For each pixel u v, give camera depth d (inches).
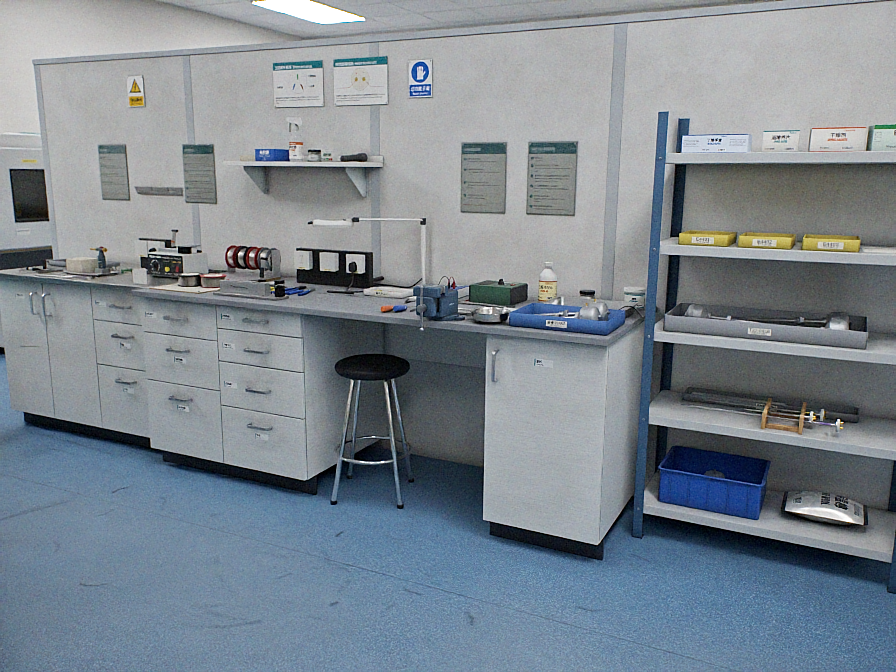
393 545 118.26
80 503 132.57
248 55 156.79
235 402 136.99
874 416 118.08
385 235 150.15
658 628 97.58
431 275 147.24
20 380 168.48
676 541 120.48
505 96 134.62
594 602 103.21
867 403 118.18
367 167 149.01
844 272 116.39
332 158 145.70
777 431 110.46
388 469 148.23
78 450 157.31
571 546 115.98
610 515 116.10
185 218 171.91
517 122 134.48
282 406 132.40
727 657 92.03
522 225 137.40
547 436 111.50
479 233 141.33
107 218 182.49
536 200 135.27
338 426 140.58
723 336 111.77
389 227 149.44
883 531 112.38
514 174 136.38
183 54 163.70
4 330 167.83
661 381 130.39
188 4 315.48
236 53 157.99
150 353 144.13
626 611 101.21
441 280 146.48
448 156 141.35
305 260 149.51
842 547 108.53
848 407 118.52
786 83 115.38
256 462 137.30
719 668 89.99
